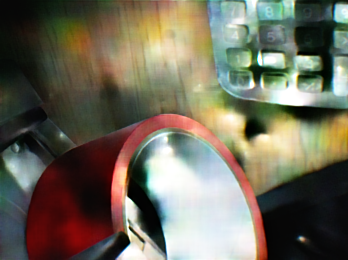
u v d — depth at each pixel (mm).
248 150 295
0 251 342
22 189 310
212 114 288
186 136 284
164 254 355
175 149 297
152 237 352
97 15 275
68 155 288
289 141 282
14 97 79
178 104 292
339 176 271
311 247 295
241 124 286
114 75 295
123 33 277
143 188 328
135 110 305
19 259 335
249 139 290
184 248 317
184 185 312
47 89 319
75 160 276
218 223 304
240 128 287
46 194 275
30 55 307
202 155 296
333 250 290
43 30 293
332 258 294
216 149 293
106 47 286
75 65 300
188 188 312
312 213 283
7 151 311
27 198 311
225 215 302
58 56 301
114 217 240
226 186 299
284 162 291
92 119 321
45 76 313
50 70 309
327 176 277
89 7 274
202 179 305
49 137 328
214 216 306
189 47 268
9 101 78
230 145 297
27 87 84
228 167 294
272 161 293
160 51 275
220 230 303
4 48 311
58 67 306
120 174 249
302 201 283
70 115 325
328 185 273
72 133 334
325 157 280
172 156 303
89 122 323
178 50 271
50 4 281
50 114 331
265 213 298
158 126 273
